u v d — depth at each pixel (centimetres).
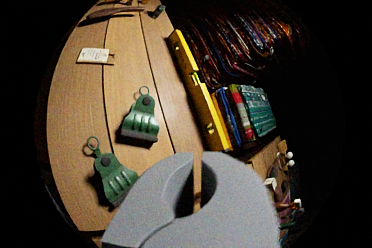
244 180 6.5
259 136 87.4
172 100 38.7
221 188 6.1
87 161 21.0
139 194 5.7
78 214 14.9
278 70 283.9
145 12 45.2
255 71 113.0
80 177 18.9
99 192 20.4
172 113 37.3
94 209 18.2
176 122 37.2
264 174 70.9
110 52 29.8
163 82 38.7
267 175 71.1
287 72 310.4
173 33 44.3
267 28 68.6
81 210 16.0
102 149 23.8
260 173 68.1
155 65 38.9
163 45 44.1
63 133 18.8
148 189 6.1
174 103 38.8
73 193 16.4
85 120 22.9
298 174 177.5
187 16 116.8
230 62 96.1
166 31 48.3
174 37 44.2
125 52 33.6
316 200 254.6
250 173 7.1
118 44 32.7
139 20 41.2
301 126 294.3
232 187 6.1
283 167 95.5
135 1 44.3
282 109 503.8
